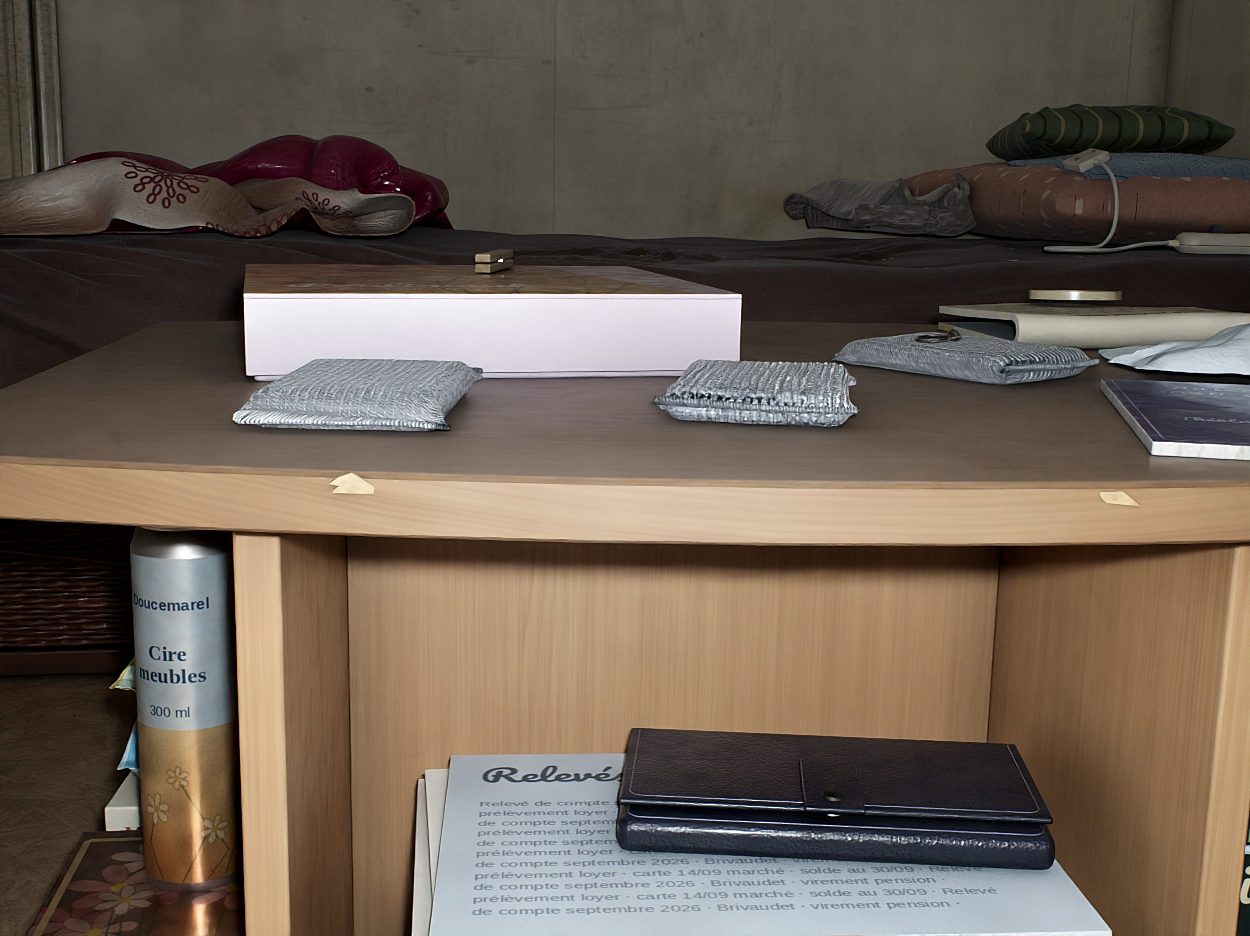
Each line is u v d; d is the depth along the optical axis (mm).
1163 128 2167
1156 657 646
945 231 2107
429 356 749
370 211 1704
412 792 840
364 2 2346
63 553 1526
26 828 1194
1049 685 771
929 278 1650
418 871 676
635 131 2446
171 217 1586
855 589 841
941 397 729
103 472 523
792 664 847
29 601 1527
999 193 2007
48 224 1587
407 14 2359
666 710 845
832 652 847
